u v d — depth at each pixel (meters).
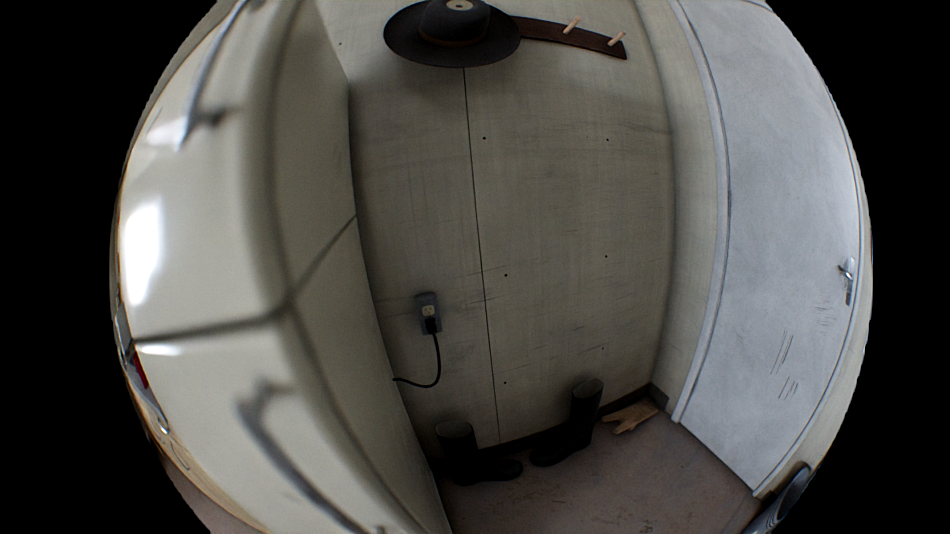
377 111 0.679
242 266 0.154
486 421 1.084
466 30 0.533
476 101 0.749
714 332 0.940
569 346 1.088
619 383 1.268
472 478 1.020
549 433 1.221
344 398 0.302
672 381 1.196
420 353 0.917
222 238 0.142
